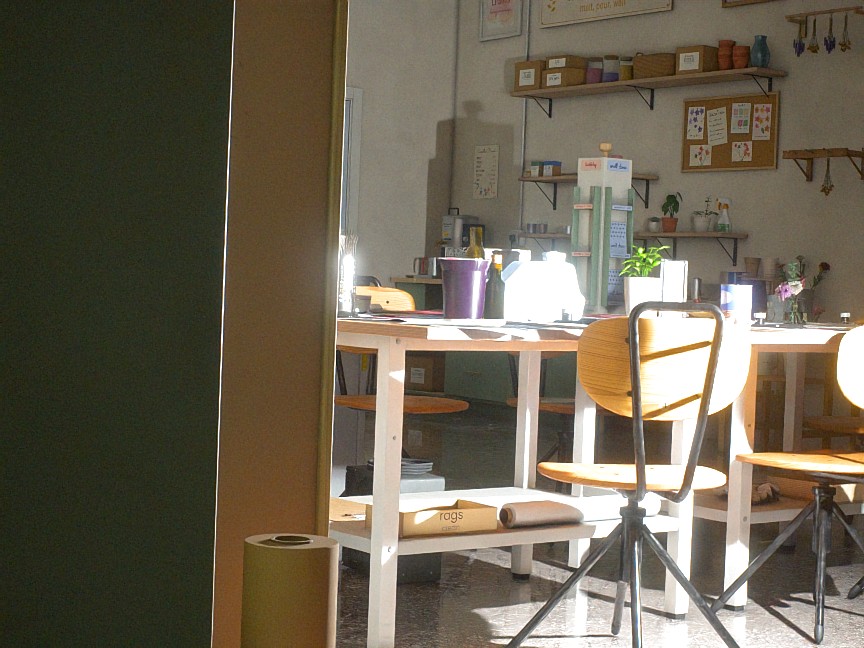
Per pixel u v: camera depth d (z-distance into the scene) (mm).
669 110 9726
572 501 4045
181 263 1010
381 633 3652
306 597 1404
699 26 9540
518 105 10841
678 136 9664
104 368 981
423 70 11218
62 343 964
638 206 9924
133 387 993
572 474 3589
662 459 8179
